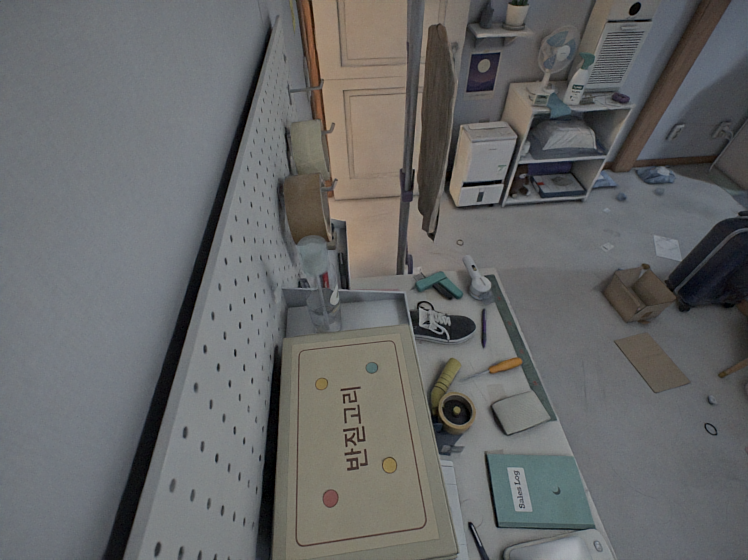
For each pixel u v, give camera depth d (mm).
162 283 220
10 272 123
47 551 129
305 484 311
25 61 136
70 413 144
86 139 164
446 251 2397
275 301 432
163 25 247
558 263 2321
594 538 770
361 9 1865
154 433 199
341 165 2529
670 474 1531
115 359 172
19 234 128
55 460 135
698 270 1919
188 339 214
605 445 1607
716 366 1851
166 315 221
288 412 352
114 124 185
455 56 2073
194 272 265
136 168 202
